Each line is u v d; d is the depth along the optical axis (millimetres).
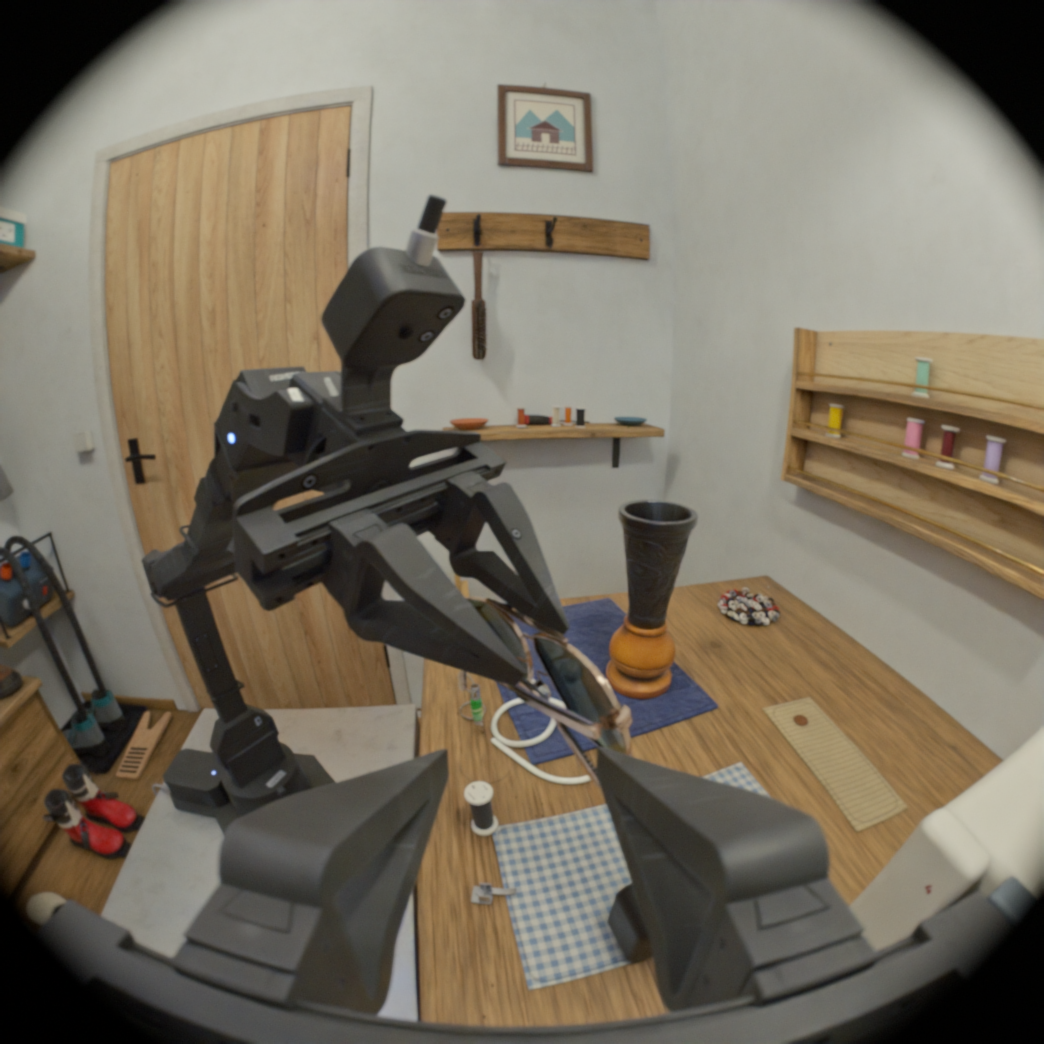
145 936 321
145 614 1301
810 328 724
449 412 1264
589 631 745
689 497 1287
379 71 874
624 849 97
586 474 1390
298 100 856
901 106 365
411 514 229
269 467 273
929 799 343
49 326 916
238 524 149
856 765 418
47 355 946
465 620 165
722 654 670
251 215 972
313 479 171
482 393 1260
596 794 437
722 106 781
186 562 365
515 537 207
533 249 1119
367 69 864
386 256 147
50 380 976
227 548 402
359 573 168
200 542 339
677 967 64
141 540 1219
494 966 262
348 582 173
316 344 1138
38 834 691
